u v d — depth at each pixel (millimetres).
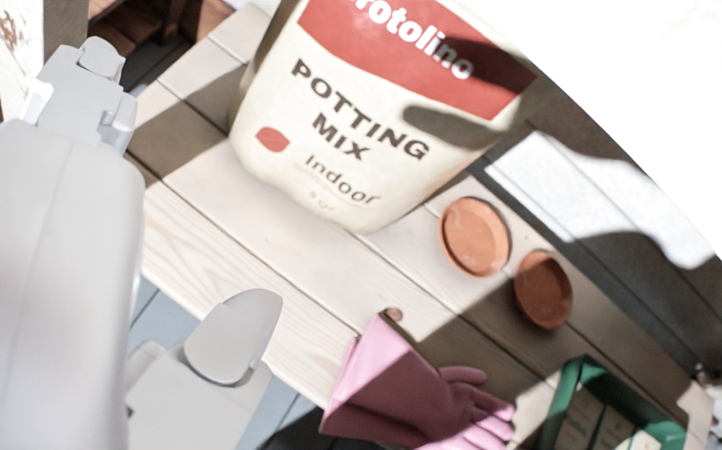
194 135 665
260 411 822
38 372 56
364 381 628
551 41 144
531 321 785
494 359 734
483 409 687
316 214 682
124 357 70
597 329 839
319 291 663
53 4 248
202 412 98
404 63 479
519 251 822
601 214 855
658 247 839
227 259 629
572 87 152
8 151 74
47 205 72
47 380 56
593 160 789
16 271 61
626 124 151
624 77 140
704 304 869
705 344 938
